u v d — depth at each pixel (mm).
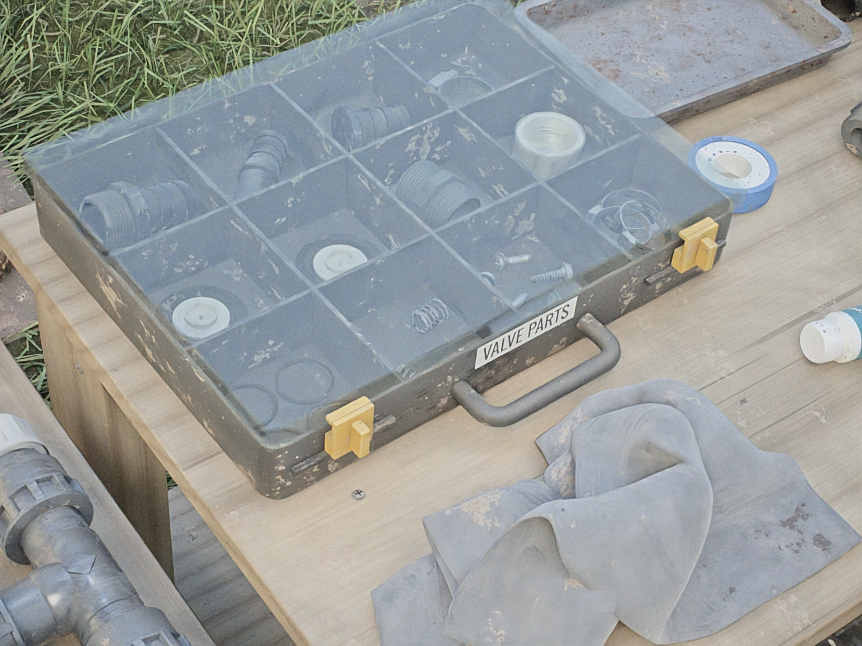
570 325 869
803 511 809
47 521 807
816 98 1068
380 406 795
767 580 782
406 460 821
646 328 902
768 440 849
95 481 885
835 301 929
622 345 891
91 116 1585
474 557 743
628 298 892
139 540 859
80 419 985
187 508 1155
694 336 900
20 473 819
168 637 758
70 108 1669
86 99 1695
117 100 1698
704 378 878
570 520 713
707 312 915
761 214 980
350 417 767
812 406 869
